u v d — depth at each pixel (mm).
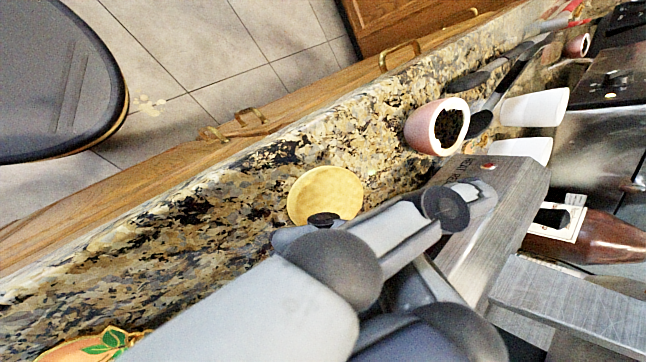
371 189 181
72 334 86
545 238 414
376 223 52
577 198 461
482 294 125
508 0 712
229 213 113
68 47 468
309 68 1107
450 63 211
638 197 399
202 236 107
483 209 65
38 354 81
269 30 950
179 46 779
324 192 137
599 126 349
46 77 460
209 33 823
